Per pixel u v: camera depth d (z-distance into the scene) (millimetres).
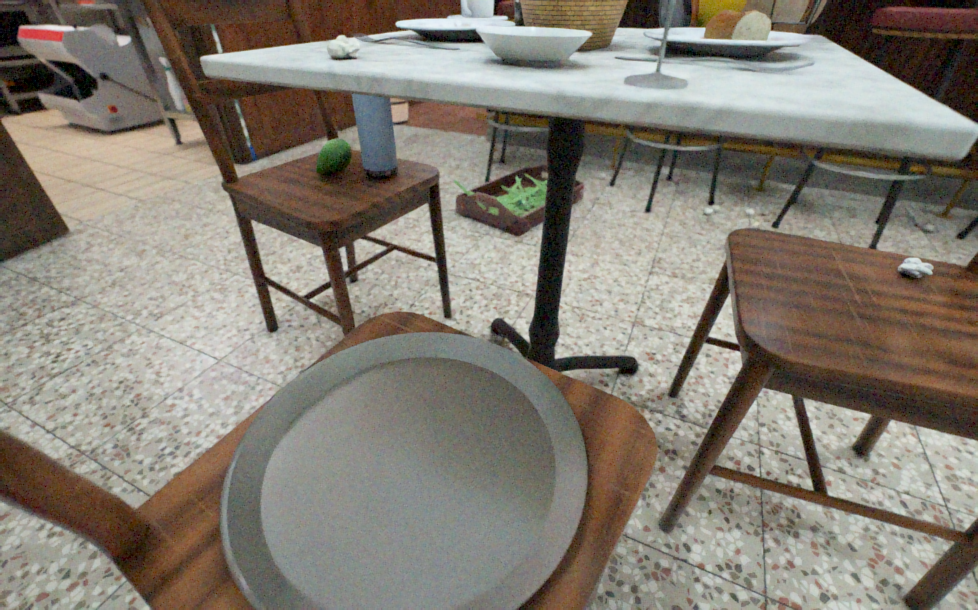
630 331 1271
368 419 440
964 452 944
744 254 722
